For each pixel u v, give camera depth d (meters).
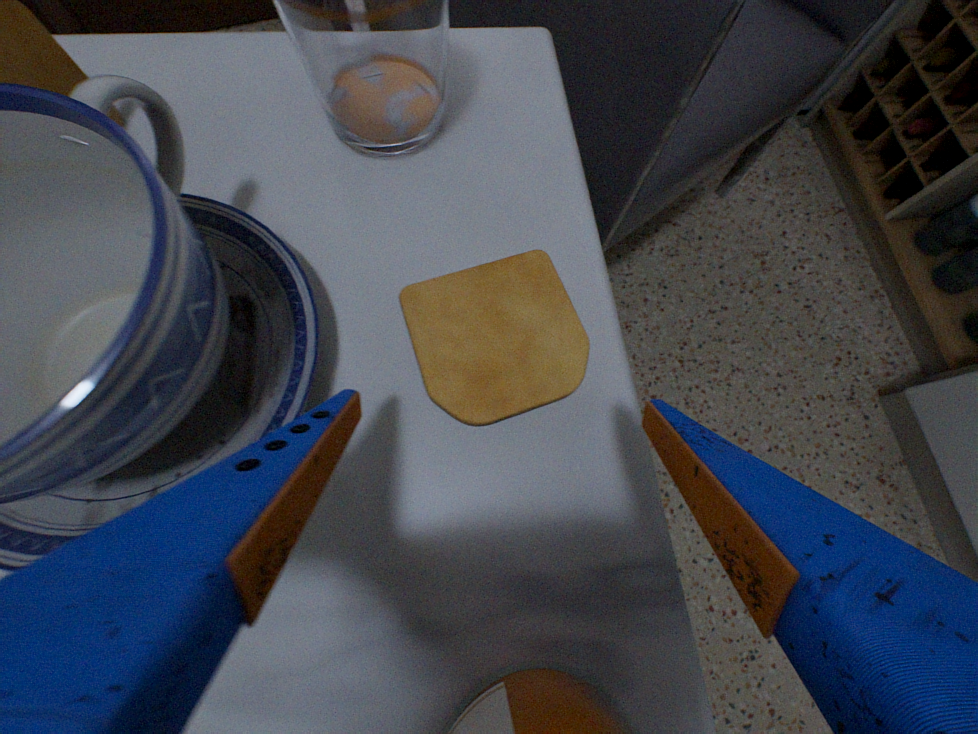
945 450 0.848
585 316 0.184
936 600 0.058
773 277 1.115
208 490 0.075
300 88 0.215
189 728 0.129
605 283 0.190
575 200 0.203
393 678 0.137
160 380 0.104
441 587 0.146
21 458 0.083
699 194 1.189
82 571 0.057
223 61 0.217
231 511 0.070
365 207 0.194
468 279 0.176
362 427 0.162
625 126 0.504
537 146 0.213
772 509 0.076
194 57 0.217
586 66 0.492
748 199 1.194
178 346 0.106
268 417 0.148
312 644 0.138
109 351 0.087
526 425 0.166
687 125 0.651
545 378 0.165
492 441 0.164
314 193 0.195
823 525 0.072
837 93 1.186
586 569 0.151
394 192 0.198
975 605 0.058
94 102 0.118
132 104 0.205
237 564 0.062
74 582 0.056
